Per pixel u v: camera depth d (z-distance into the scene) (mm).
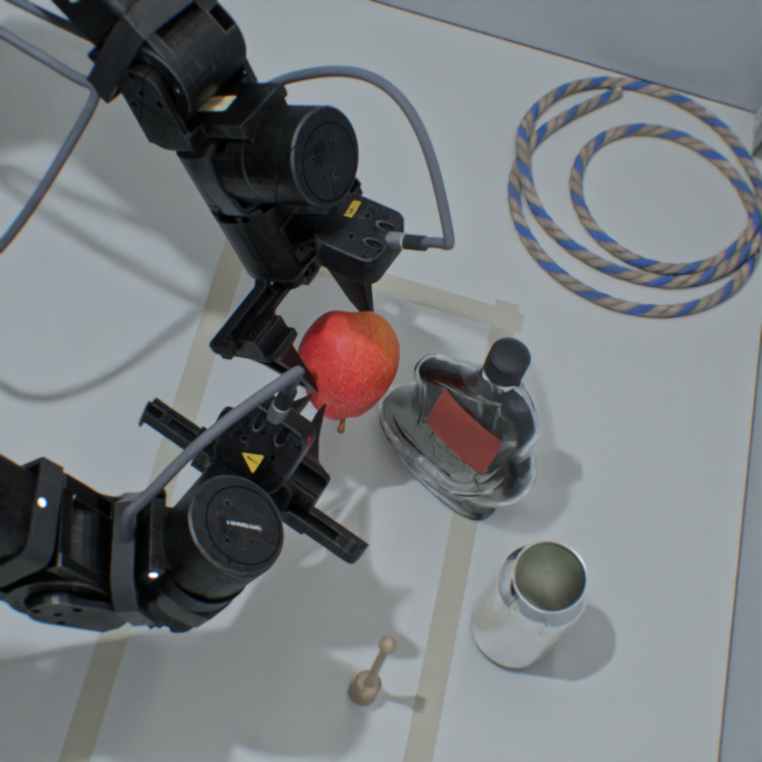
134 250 1249
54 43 1344
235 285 1249
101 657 1071
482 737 1092
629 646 1149
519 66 1431
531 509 1193
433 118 1380
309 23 1411
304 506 956
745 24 1364
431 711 1095
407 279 1284
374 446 1197
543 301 1298
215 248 1265
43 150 1284
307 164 880
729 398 1281
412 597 1137
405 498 1178
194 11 886
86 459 1146
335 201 904
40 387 1170
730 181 1402
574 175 1361
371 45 1411
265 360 966
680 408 1267
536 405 1243
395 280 1281
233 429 879
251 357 974
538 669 1126
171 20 881
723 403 1278
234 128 884
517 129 1373
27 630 1071
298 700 1081
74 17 887
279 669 1090
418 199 1329
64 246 1239
